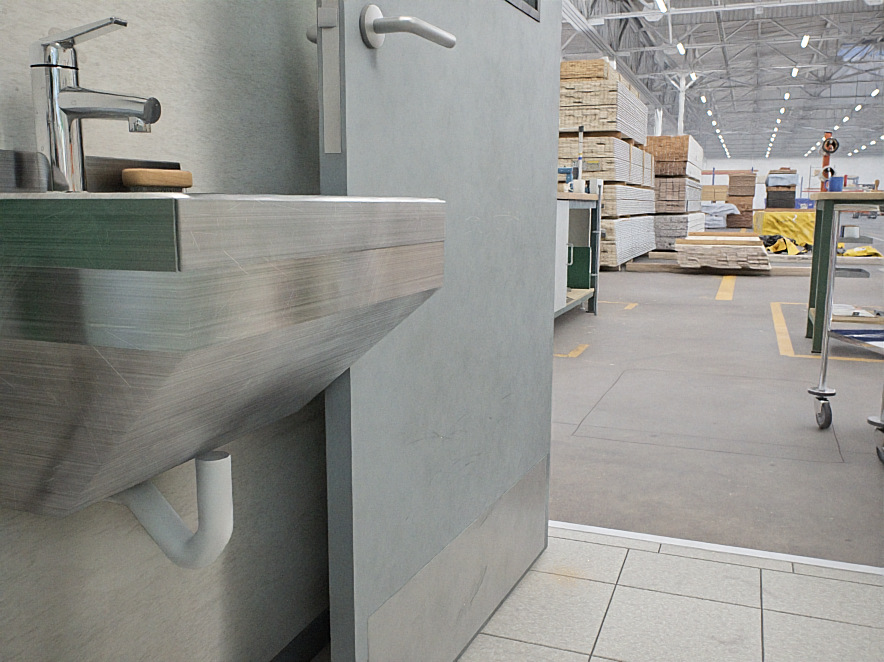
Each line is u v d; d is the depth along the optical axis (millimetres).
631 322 5659
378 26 999
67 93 771
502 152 1465
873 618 1609
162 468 724
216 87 1107
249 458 1240
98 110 762
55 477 609
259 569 1286
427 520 1282
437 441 1295
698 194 16984
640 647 1504
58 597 900
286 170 1287
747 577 1788
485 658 1467
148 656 1048
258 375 678
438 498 1316
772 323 5629
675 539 1987
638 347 4669
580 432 2926
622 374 3926
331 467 1067
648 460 2607
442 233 902
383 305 786
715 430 2955
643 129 11959
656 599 1688
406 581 1228
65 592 909
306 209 623
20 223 532
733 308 6439
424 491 1264
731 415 3166
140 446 611
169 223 488
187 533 822
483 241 1412
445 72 1222
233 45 1137
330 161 996
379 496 1128
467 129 1313
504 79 1447
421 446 1242
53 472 607
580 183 5490
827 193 4335
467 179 1328
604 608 1650
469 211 1346
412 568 1244
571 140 9702
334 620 1104
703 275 9442
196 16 1059
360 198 710
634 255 11142
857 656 1473
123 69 943
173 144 1033
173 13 1017
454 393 1344
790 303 6776
